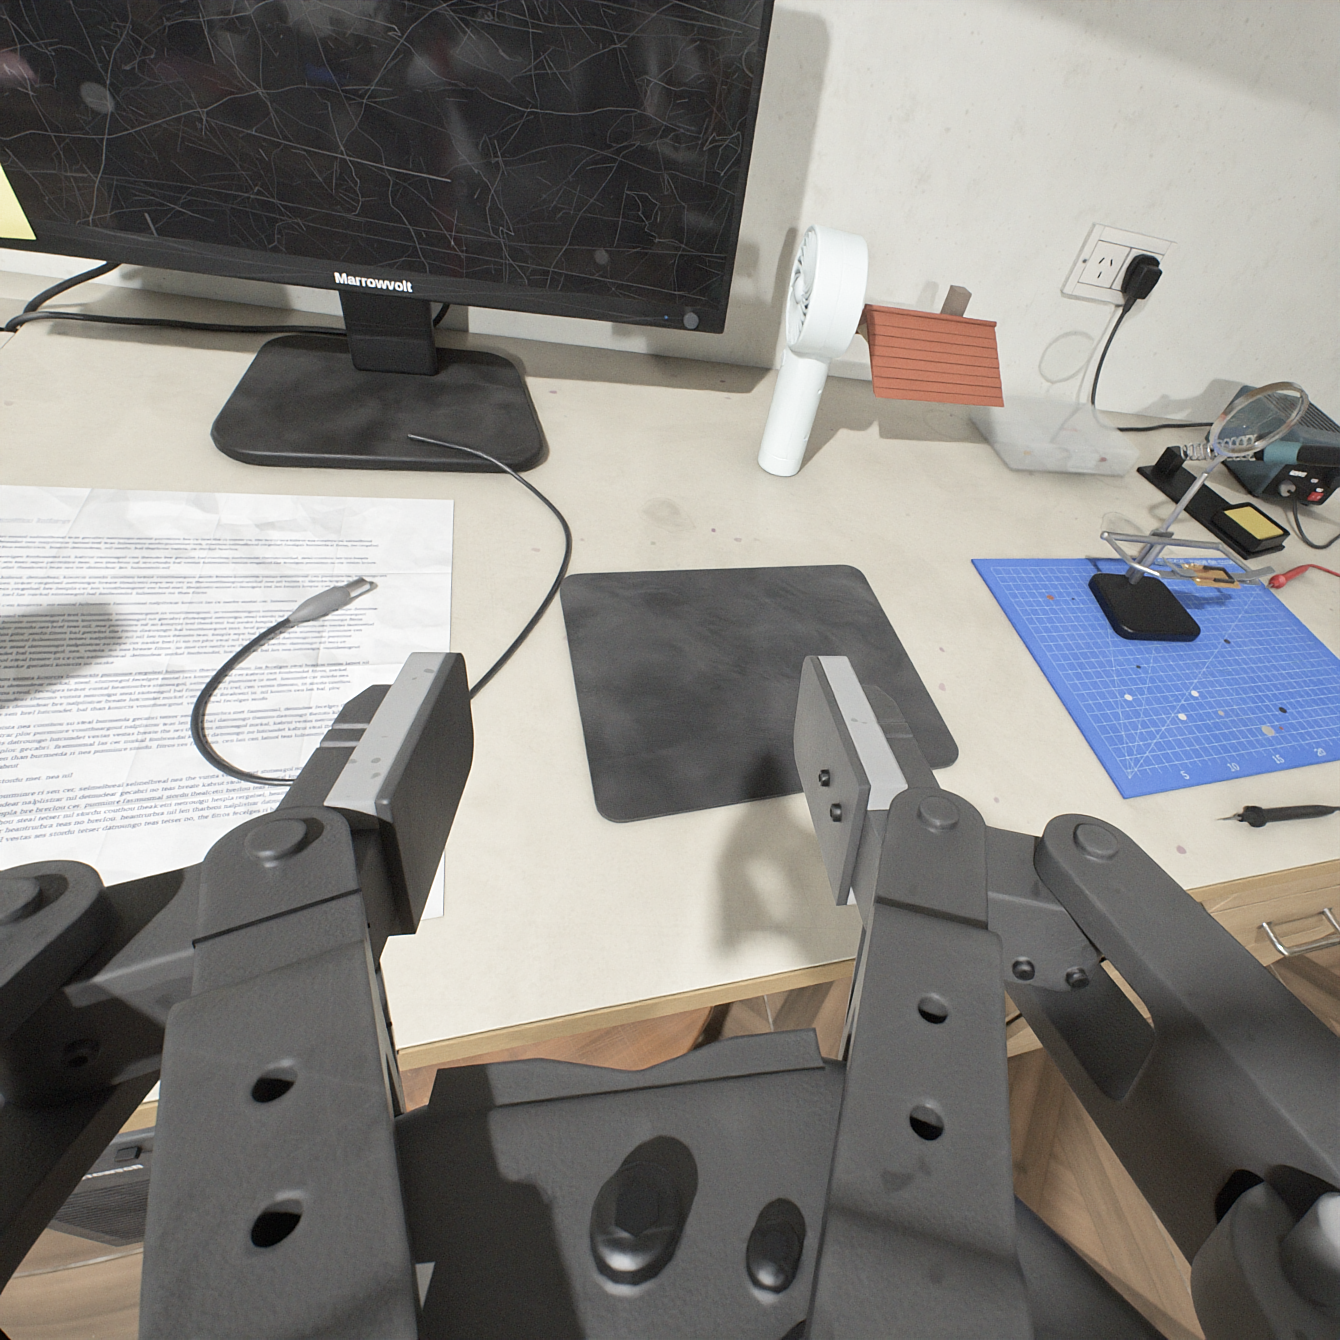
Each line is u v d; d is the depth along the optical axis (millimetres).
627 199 503
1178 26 648
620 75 456
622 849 366
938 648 537
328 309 634
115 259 437
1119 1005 90
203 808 327
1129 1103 76
